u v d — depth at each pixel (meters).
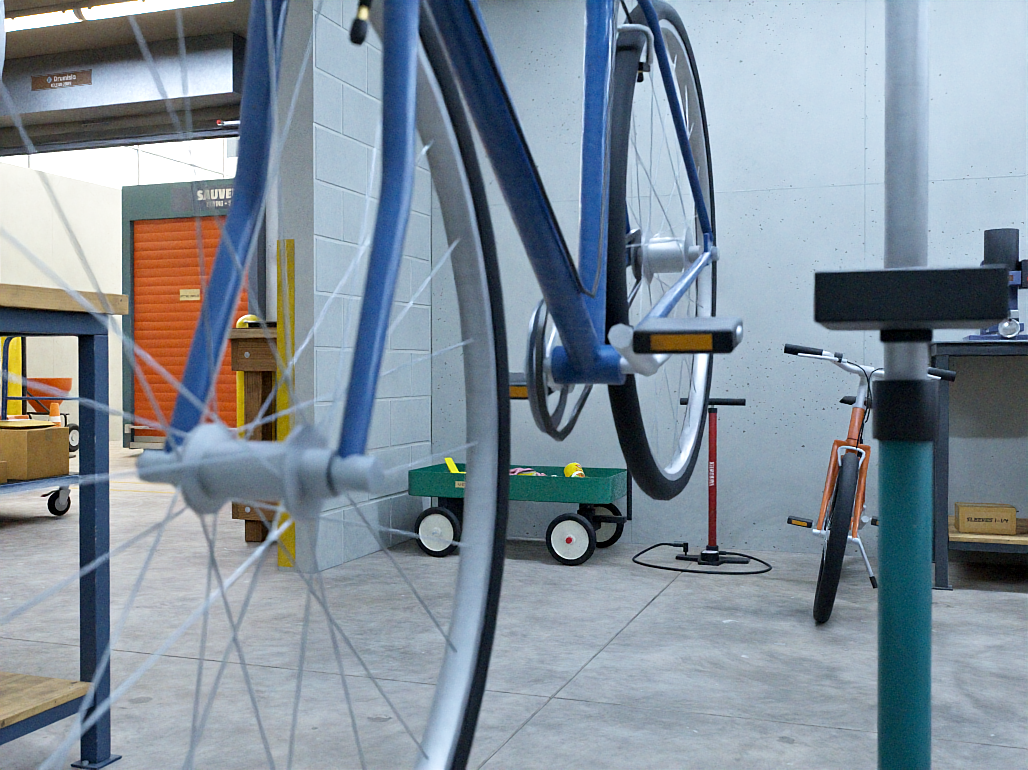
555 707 2.363
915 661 0.870
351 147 4.146
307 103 3.881
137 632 3.036
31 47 6.880
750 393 4.392
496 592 0.816
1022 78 4.038
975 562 4.112
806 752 2.086
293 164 3.904
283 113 3.916
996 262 3.780
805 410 4.319
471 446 0.824
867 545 4.245
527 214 0.920
